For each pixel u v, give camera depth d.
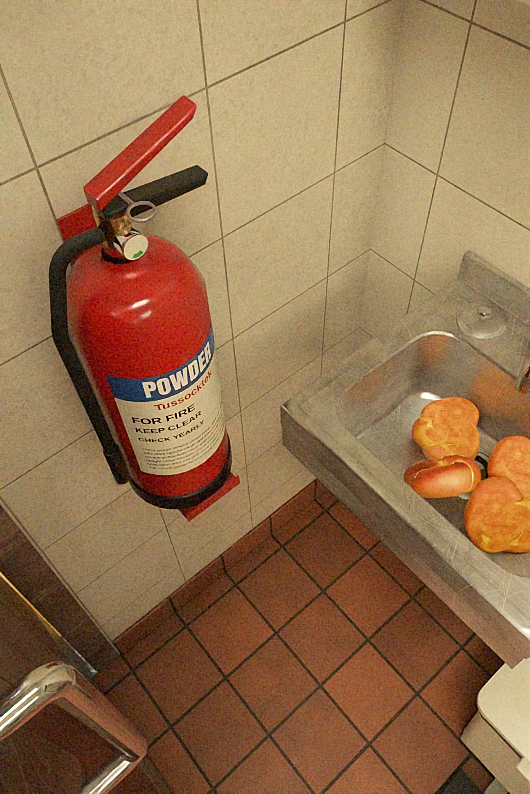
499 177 0.841
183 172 0.621
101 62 0.600
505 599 0.704
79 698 0.361
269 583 1.614
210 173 0.773
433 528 0.754
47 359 0.786
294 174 0.874
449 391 0.987
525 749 1.063
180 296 0.633
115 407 0.723
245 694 1.471
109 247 0.601
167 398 0.703
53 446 0.896
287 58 0.742
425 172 0.934
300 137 0.837
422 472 0.837
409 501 0.774
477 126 0.825
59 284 0.588
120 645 1.477
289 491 1.601
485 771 1.377
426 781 1.369
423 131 0.896
